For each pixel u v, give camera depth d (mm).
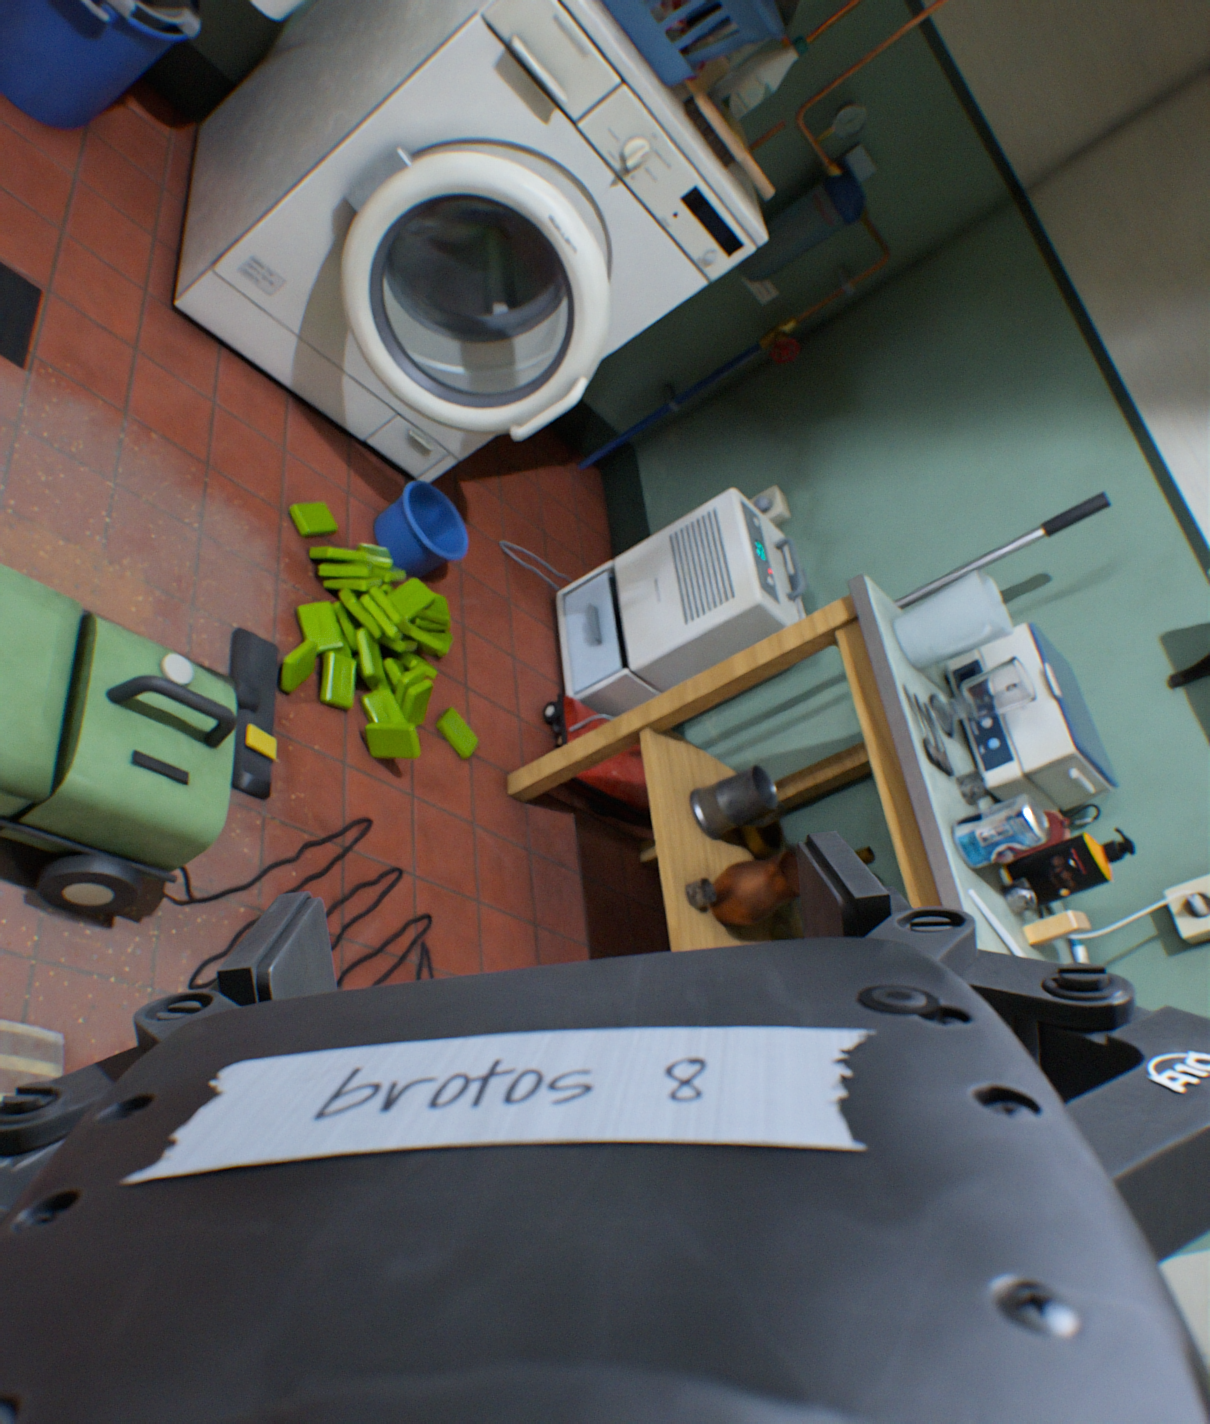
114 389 1854
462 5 1752
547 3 1696
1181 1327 77
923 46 2395
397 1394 52
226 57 2271
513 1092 106
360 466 2314
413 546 2217
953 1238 82
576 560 2899
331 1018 136
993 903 1675
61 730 1295
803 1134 95
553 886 2229
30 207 1879
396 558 2243
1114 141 2577
